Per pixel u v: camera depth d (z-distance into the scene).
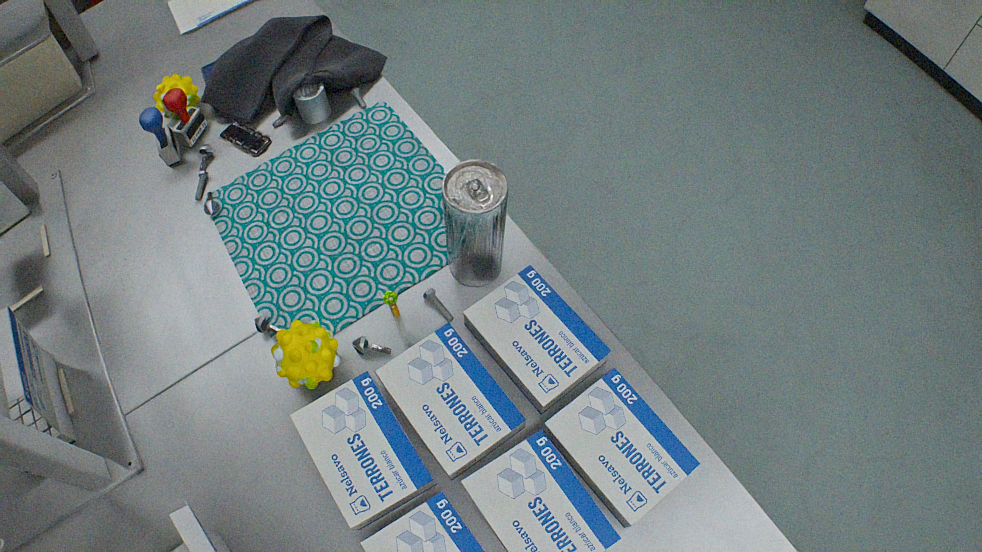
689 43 2.079
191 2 0.900
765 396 1.379
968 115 1.928
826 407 1.352
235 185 0.683
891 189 1.718
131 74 0.815
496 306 0.563
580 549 0.444
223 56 0.763
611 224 1.657
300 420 0.506
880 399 1.349
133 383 0.552
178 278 0.619
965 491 1.187
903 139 1.842
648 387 0.548
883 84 1.998
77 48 0.807
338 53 0.775
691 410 1.371
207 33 0.854
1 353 0.434
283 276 0.616
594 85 1.952
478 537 0.480
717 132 1.840
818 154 1.794
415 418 0.507
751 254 1.597
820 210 1.674
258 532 0.478
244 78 0.744
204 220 0.660
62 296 0.598
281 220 0.654
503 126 1.857
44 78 0.729
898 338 1.439
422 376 0.527
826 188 1.719
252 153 0.704
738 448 1.314
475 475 0.480
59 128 0.762
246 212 0.662
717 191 1.714
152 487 0.495
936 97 1.976
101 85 0.807
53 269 0.618
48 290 0.603
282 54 0.751
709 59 2.032
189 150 0.720
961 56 1.812
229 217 0.658
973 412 1.299
